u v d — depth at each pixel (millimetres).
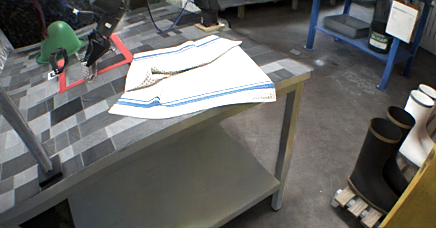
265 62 727
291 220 1182
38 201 363
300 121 1688
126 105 546
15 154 413
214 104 564
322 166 1429
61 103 552
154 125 508
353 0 4897
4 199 336
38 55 774
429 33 3025
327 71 2218
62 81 633
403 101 2009
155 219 875
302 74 701
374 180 1058
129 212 880
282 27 2962
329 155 1492
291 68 712
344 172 1410
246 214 1188
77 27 1336
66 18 1253
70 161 420
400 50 2205
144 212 889
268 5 3723
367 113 1823
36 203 362
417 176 481
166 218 884
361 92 2023
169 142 549
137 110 535
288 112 812
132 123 508
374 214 1089
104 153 444
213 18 873
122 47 791
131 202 911
